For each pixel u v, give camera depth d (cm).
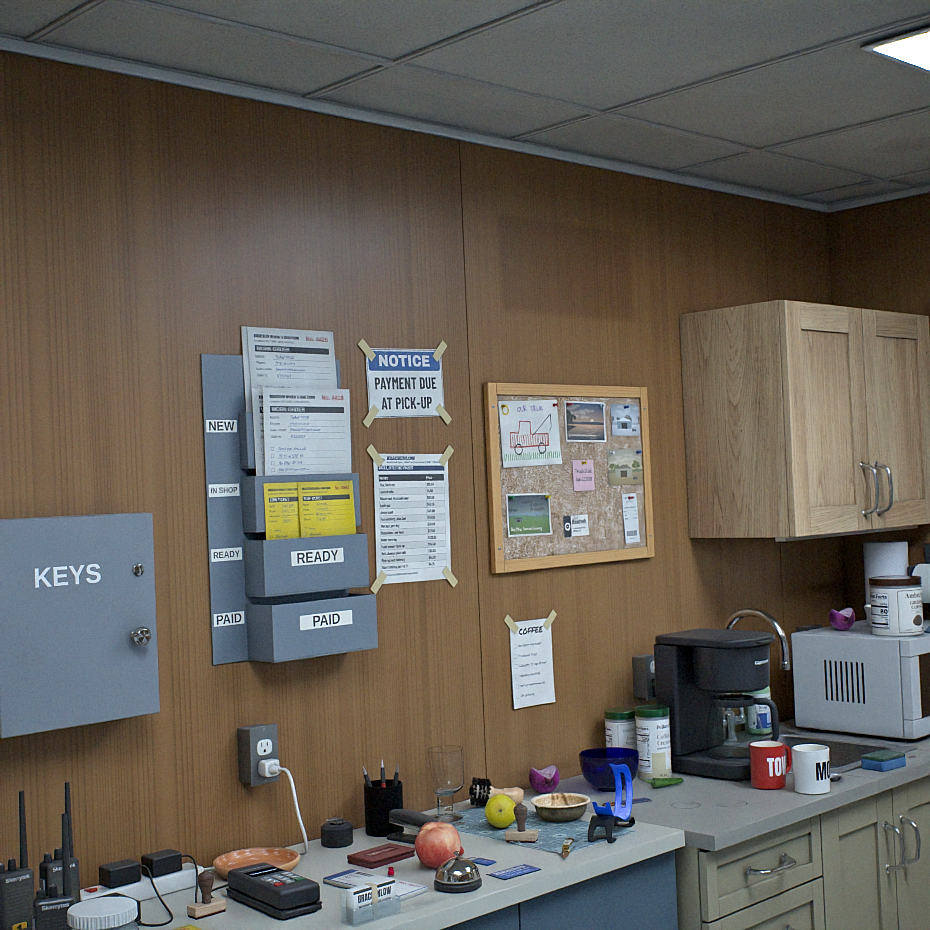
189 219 265.4
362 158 296.1
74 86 249.8
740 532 356.9
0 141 239.6
